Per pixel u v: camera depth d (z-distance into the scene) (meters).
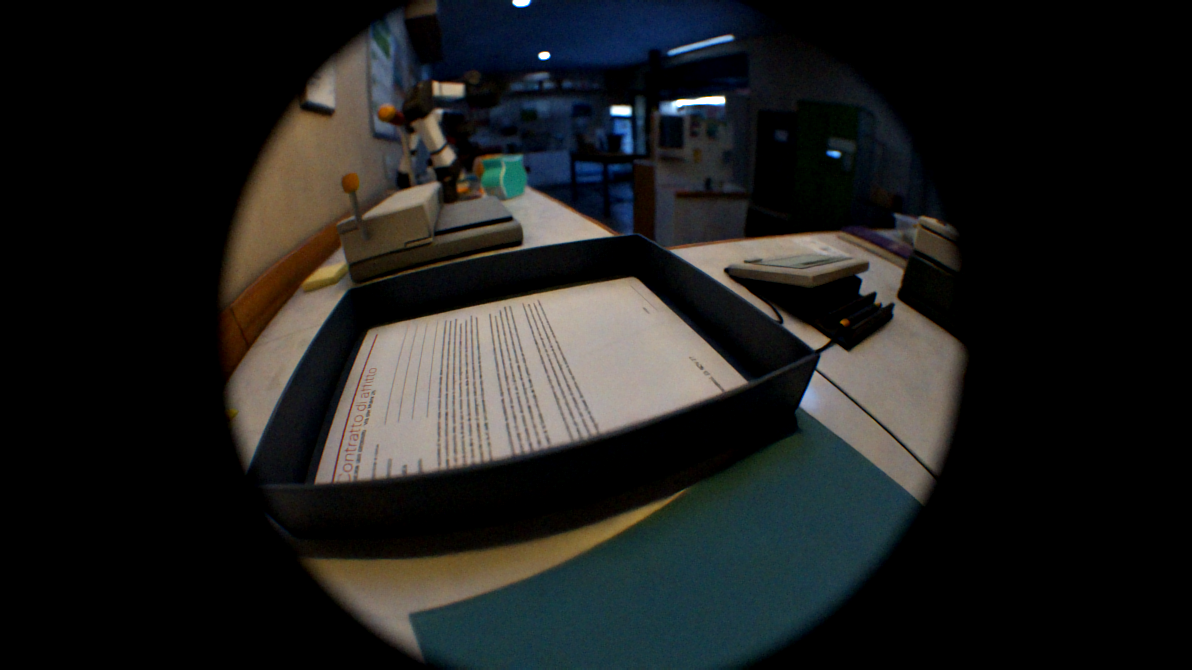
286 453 0.124
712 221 2.848
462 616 0.092
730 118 3.898
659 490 0.153
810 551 0.107
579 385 0.217
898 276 0.401
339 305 0.247
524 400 0.206
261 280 0.316
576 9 2.778
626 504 0.148
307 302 0.381
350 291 0.276
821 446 0.160
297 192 0.450
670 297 0.320
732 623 0.087
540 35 3.707
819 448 0.159
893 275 0.403
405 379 0.223
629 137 7.242
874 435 0.158
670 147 2.609
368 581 0.097
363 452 0.161
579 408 0.199
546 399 0.206
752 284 0.347
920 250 0.272
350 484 0.097
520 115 6.515
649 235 3.129
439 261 0.464
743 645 0.076
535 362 0.239
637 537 0.130
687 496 0.147
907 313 0.292
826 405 0.189
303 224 0.487
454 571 0.113
